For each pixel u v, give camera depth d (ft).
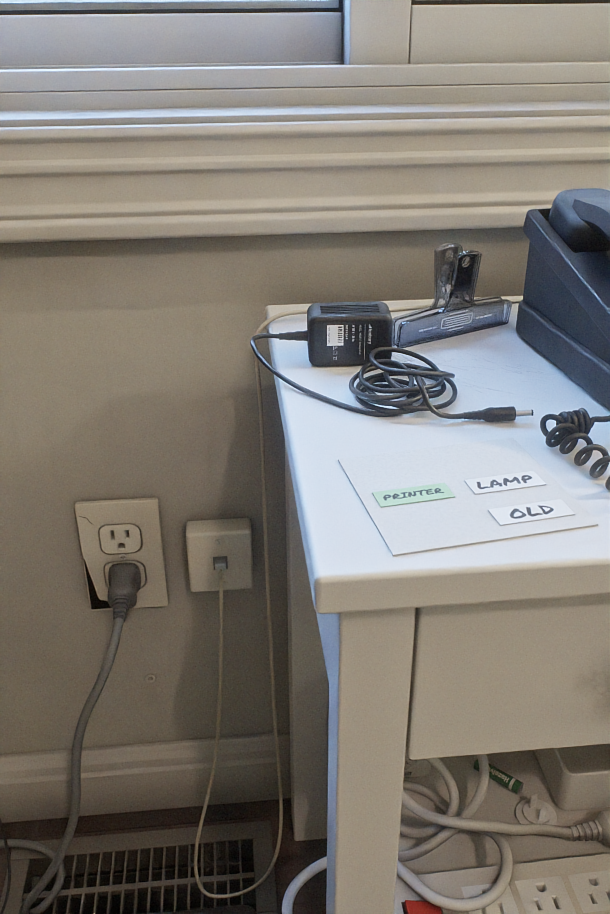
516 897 1.969
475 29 2.102
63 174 1.940
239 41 2.155
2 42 2.104
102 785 2.883
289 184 2.002
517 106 2.054
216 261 2.106
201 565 2.443
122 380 2.232
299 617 2.393
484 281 2.200
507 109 2.007
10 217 1.962
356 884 1.514
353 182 2.014
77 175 1.946
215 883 2.711
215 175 1.977
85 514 2.393
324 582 1.138
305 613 2.389
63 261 2.069
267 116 1.957
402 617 1.230
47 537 2.439
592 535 1.217
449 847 2.233
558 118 2.000
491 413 1.516
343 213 2.029
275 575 2.583
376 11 2.062
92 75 2.020
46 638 2.612
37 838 2.868
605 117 2.010
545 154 2.023
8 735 2.786
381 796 1.410
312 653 2.462
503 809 2.335
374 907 1.552
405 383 1.667
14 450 2.298
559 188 2.067
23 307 2.114
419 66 2.082
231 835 2.861
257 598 2.618
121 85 2.036
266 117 1.958
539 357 1.796
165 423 2.304
